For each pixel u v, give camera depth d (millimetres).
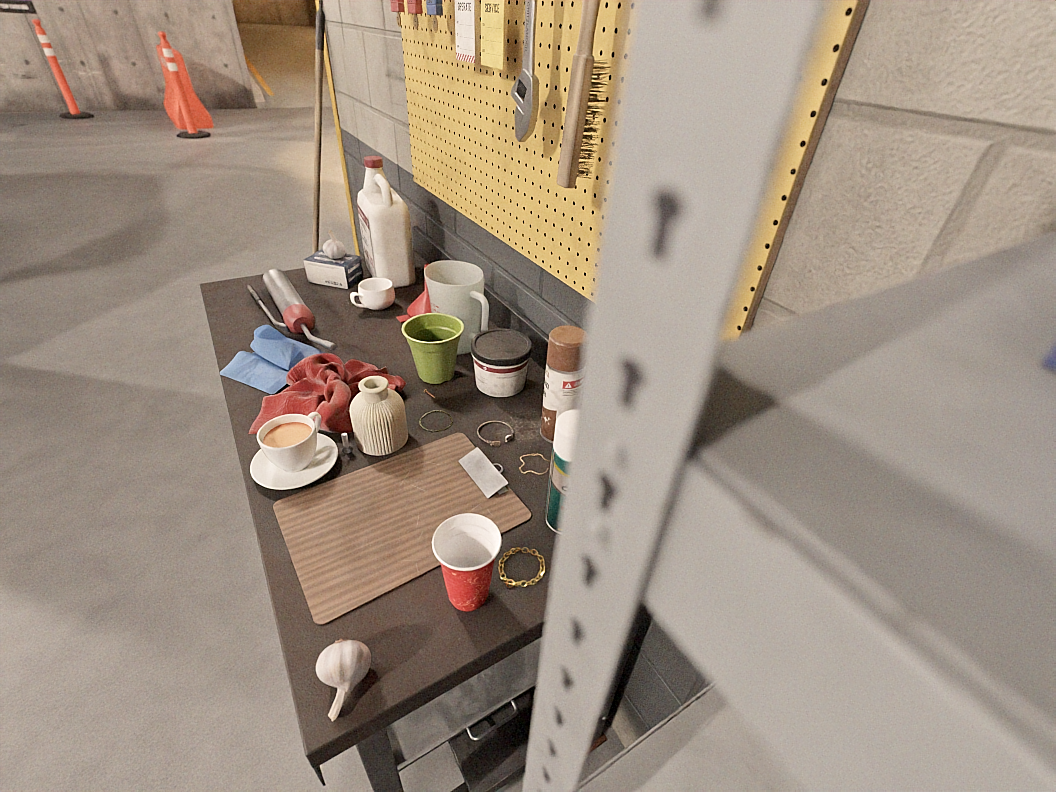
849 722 97
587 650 185
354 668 525
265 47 11497
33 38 6915
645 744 438
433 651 591
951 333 169
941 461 117
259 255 3661
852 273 508
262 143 6506
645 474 125
